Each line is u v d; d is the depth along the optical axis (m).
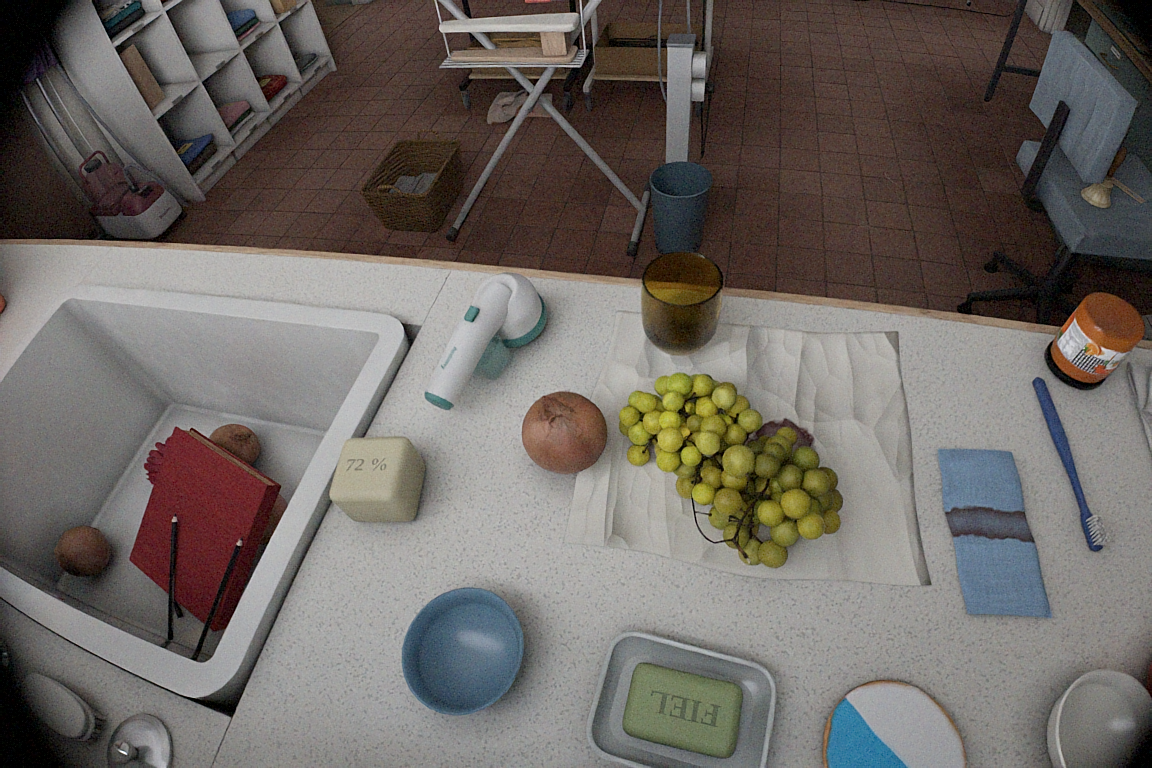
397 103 2.894
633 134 2.506
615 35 2.697
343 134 2.752
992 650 0.397
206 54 2.548
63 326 0.723
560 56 1.545
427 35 3.442
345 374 0.712
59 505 0.739
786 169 2.272
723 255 1.990
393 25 3.630
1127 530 0.436
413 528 0.497
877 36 3.004
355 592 0.466
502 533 0.488
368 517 0.488
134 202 2.181
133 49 2.054
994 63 2.777
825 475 0.429
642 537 0.475
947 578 0.433
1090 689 0.354
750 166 2.300
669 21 3.267
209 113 2.487
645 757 0.373
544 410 0.472
